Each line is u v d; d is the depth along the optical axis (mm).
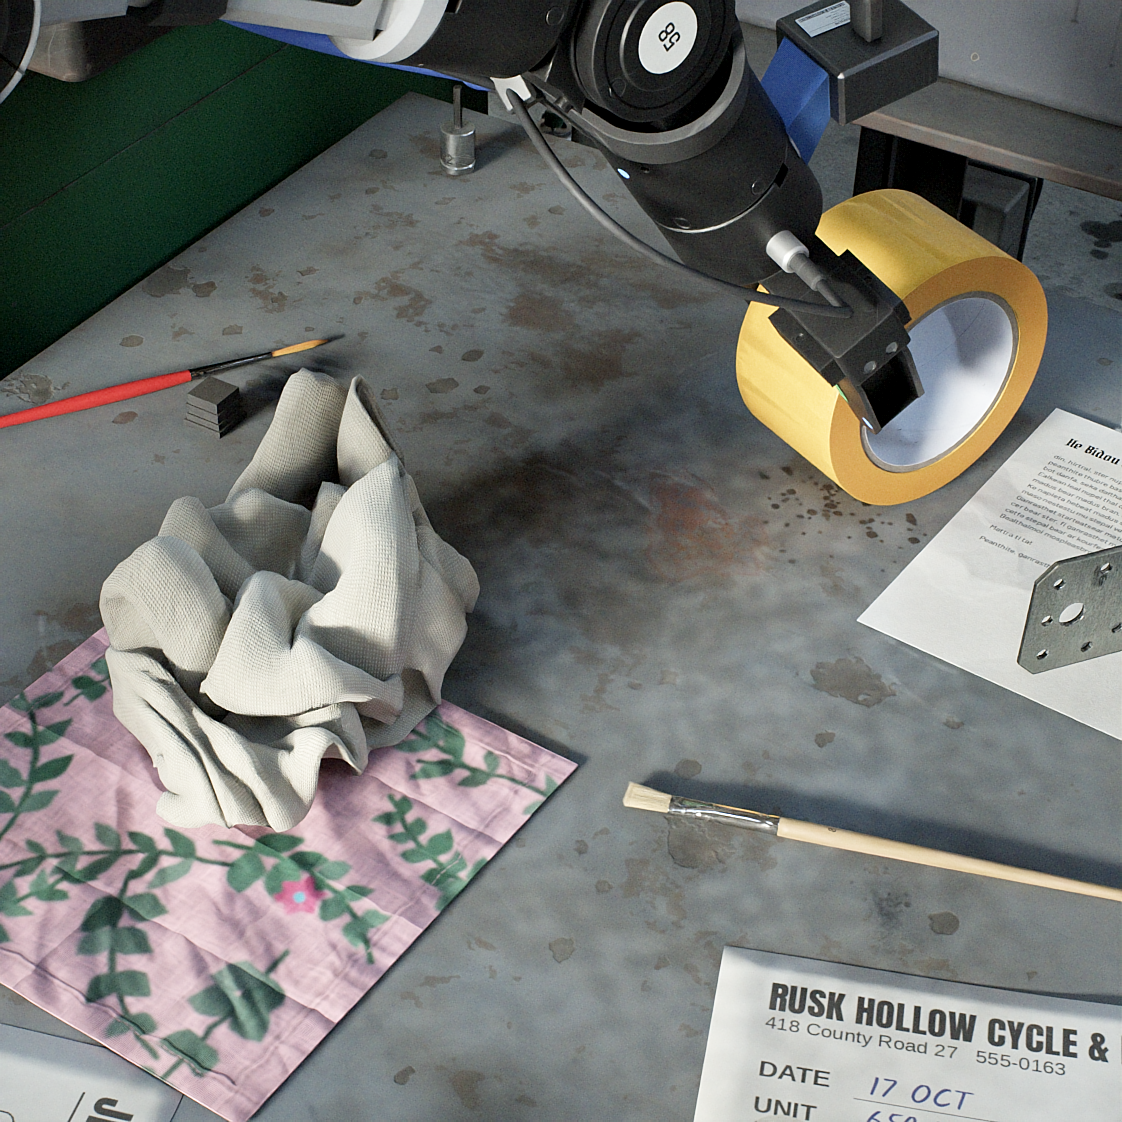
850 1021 710
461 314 1024
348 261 1057
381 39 643
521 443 947
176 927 731
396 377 983
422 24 638
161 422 953
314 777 754
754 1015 711
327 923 734
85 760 789
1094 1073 696
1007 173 1611
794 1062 697
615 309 1030
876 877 759
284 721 767
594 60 680
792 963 728
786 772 798
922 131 1145
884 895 753
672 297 1040
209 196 1127
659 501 919
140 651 761
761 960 729
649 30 686
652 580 879
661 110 709
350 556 768
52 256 1034
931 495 927
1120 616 835
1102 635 839
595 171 1129
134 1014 703
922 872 762
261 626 754
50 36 812
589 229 1085
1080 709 825
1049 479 934
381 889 746
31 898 740
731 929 740
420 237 1075
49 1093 681
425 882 750
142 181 1074
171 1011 704
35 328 1041
